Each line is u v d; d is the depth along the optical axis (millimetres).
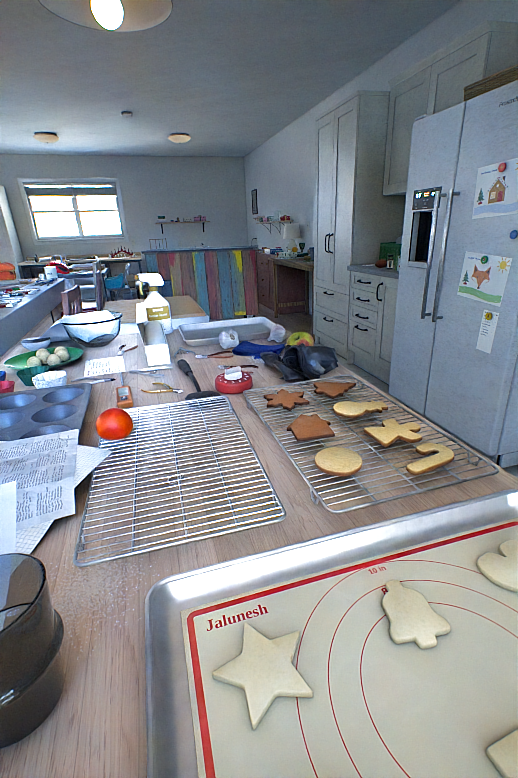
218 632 356
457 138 1961
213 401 794
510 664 322
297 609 373
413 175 2293
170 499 541
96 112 4895
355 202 3299
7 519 487
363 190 3284
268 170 6924
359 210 3333
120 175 7734
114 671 334
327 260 3890
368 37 3228
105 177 7676
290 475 582
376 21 2983
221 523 493
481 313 1965
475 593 383
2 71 3624
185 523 470
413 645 339
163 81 3965
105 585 415
